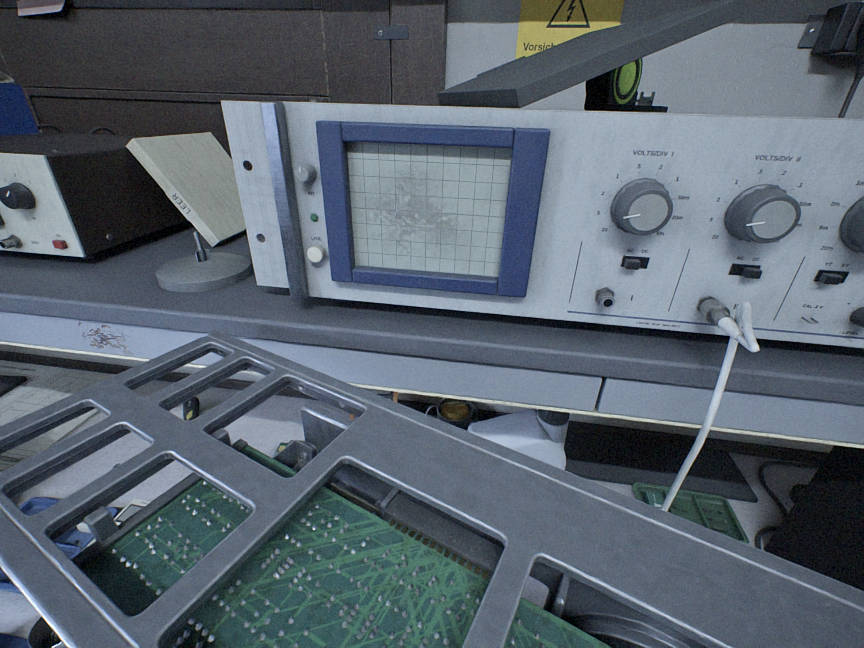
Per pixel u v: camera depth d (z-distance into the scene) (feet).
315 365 1.165
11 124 1.868
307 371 0.898
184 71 2.376
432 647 0.506
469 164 0.902
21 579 0.495
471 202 0.940
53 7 2.294
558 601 0.587
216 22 2.232
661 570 0.529
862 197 0.818
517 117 0.849
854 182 0.811
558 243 0.958
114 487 0.625
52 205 1.298
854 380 0.927
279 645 0.503
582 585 0.623
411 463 0.674
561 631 0.526
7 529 0.551
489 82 1.165
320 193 0.991
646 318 1.011
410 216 0.977
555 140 0.858
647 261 0.943
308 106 0.903
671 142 0.827
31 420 0.736
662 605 0.491
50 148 1.382
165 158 1.557
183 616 0.471
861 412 0.970
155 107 2.532
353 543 0.622
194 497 0.686
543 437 1.779
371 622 0.528
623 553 0.548
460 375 1.102
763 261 0.906
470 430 1.910
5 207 1.329
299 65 2.267
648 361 0.980
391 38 2.108
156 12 2.255
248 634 0.512
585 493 0.634
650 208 0.829
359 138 0.884
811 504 1.860
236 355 0.946
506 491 0.631
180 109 2.514
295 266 1.054
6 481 0.619
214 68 2.343
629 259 0.938
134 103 2.541
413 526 0.637
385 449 0.700
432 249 1.008
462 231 0.975
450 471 0.662
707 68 2.040
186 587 0.492
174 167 1.576
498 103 1.016
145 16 2.273
